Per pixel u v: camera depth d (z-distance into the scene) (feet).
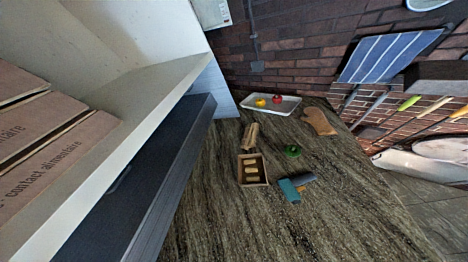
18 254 0.314
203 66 1.354
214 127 2.796
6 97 0.394
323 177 1.592
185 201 1.774
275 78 2.841
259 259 1.214
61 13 1.285
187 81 1.054
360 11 1.496
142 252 0.901
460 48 1.384
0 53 0.968
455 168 2.609
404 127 2.436
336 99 2.609
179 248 1.414
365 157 1.647
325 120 2.128
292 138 2.117
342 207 1.346
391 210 1.246
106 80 1.594
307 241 1.226
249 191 1.675
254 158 2.001
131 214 0.973
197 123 1.736
